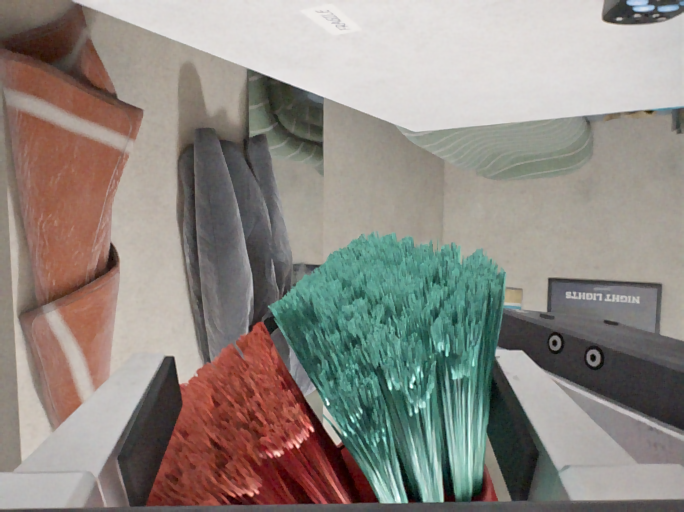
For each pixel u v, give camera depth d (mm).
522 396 91
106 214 871
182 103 1135
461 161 1872
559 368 184
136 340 1063
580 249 2260
